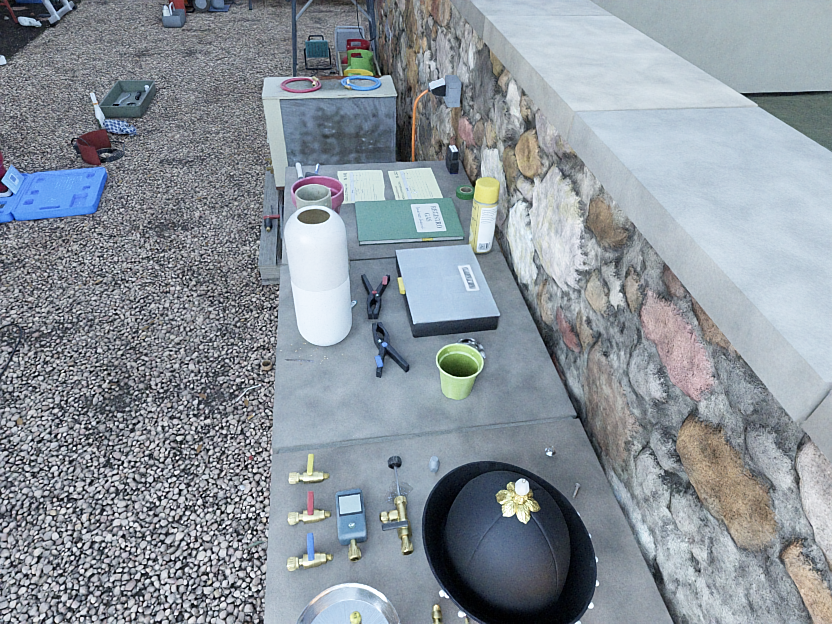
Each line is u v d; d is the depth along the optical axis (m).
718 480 0.722
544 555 0.734
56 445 1.930
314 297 1.103
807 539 0.594
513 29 1.378
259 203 3.191
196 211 3.103
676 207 0.743
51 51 5.049
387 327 1.273
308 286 1.086
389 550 0.882
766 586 0.659
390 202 1.665
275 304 2.534
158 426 2.000
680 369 0.778
